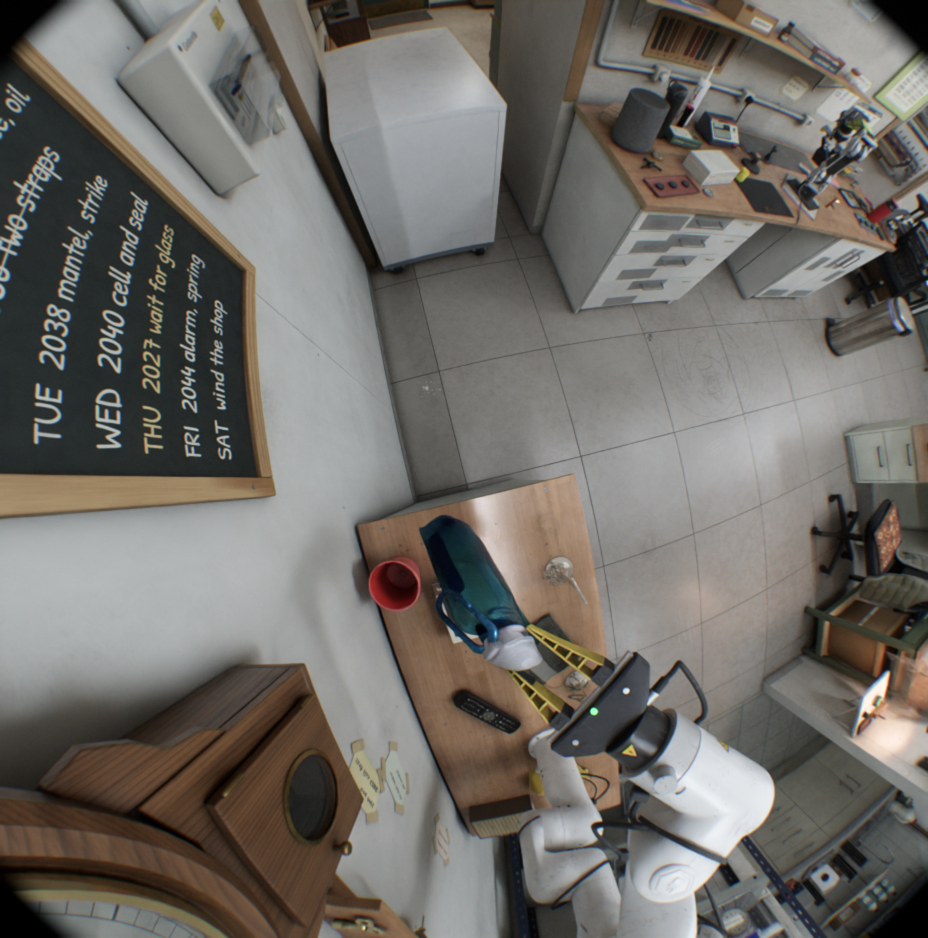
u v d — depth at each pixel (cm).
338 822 16.8
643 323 159.5
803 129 62.3
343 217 119.2
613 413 158.2
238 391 36.9
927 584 74.0
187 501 24.3
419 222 123.3
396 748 51.8
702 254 103.6
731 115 69.0
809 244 96.3
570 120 84.5
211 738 12.4
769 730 147.6
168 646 18.5
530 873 30.3
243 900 6.2
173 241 24.0
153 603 18.6
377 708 52.1
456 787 67.6
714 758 15.6
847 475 153.3
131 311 19.3
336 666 44.6
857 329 126.8
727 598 153.3
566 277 152.5
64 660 9.7
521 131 114.6
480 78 69.9
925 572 79.8
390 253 140.3
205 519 27.9
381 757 45.1
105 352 16.7
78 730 8.4
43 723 6.5
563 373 159.2
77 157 9.5
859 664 102.4
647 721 19.4
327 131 87.1
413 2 166.7
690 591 154.1
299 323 62.0
